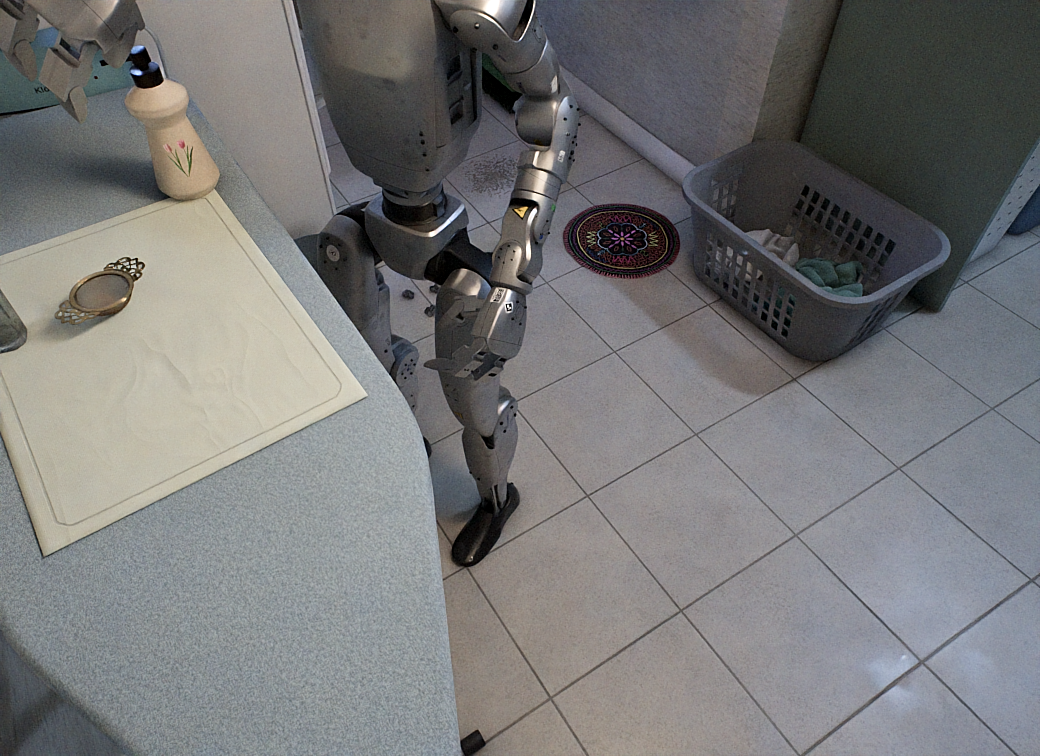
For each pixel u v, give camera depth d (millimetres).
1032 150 1726
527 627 1546
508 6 862
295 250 941
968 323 2057
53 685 620
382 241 1177
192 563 678
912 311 2087
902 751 1402
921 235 1909
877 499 1724
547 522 1694
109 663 625
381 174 1073
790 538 1665
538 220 1021
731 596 1584
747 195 2206
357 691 607
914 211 2011
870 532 1673
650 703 1453
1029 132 1709
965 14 1722
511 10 866
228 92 1644
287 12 1606
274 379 808
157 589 664
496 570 1624
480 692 1469
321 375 810
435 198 1138
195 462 743
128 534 697
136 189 1017
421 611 647
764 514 1702
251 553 683
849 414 1873
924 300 2096
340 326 857
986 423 1852
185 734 590
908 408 1882
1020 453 1798
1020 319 2063
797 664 1497
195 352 833
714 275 2173
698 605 1572
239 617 646
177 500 719
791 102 2125
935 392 1912
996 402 1891
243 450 751
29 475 737
